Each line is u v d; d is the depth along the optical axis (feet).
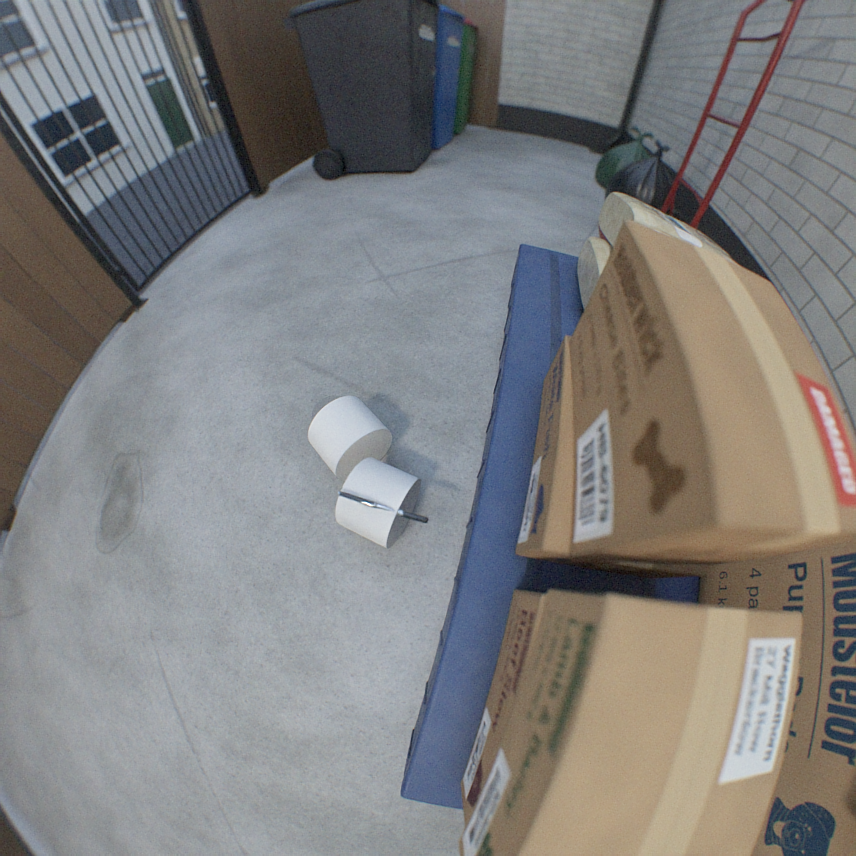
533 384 1.703
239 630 1.473
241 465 1.994
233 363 2.442
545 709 0.525
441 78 3.764
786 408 0.419
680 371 0.494
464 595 1.217
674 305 0.543
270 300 2.826
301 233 3.505
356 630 1.524
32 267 1.413
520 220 3.530
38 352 1.780
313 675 1.380
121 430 2.148
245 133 3.457
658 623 0.474
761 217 1.795
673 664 0.426
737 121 1.699
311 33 2.097
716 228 2.624
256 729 1.170
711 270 0.643
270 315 2.711
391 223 3.480
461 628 1.150
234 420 2.167
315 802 0.955
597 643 0.475
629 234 0.717
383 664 1.433
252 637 1.461
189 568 1.631
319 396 2.247
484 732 0.841
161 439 2.097
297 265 3.107
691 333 0.503
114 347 2.740
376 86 2.966
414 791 0.777
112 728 0.933
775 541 0.380
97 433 2.137
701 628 0.453
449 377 2.303
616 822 0.262
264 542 1.749
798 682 0.406
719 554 0.552
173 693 1.195
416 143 4.043
